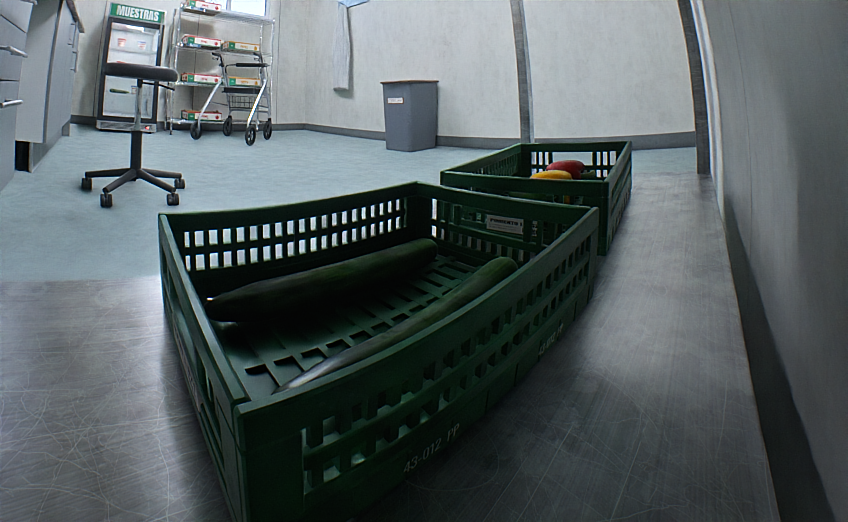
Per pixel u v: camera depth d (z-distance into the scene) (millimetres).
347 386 108
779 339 115
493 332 173
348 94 4089
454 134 2837
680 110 1504
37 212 777
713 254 253
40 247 585
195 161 2034
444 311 234
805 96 121
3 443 80
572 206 313
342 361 174
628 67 1831
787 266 127
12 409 102
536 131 2264
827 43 92
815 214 99
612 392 133
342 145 3160
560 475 87
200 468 103
